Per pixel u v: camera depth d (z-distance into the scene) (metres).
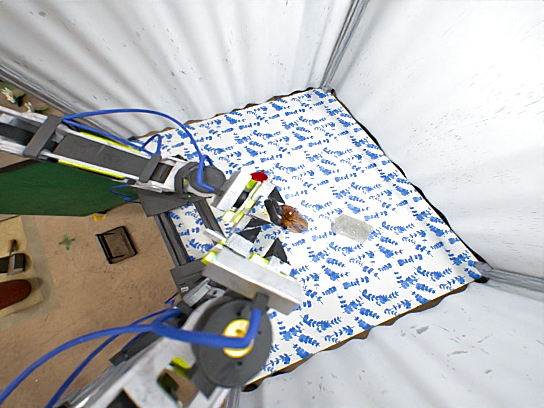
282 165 0.731
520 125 0.395
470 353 0.410
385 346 0.499
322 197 0.695
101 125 0.617
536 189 0.423
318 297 0.597
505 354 0.392
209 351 0.123
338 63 0.705
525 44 0.337
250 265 0.165
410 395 0.382
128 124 0.679
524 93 0.362
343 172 0.726
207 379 0.114
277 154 0.745
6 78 0.395
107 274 1.289
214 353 0.124
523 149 0.403
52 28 0.371
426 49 0.464
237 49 0.555
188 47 0.495
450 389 0.359
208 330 0.131
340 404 0.398
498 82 0.387
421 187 0.700
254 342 0.137
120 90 0.545
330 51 0.666
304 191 0.701
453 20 0.398
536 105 0.361
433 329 0.500
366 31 0.580
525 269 0.540
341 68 0.740
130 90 0.556
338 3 0.520
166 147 0.749
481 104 0.423
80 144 0.283
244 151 0.748
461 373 0.380
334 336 0.566
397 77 0.560
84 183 0.897
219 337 0.112
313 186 0.707
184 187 0.324
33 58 0.403
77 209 1.143
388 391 0.392
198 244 0.640
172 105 0.674
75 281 1.273
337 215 0.676
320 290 0.603
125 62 0.475
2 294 1.124
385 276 0.617
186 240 0.644
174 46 0.475
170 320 0.168
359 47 0.627
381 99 0.647
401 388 0.399
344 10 0.537
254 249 0.638
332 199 0.693
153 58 0.487
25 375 0.169
